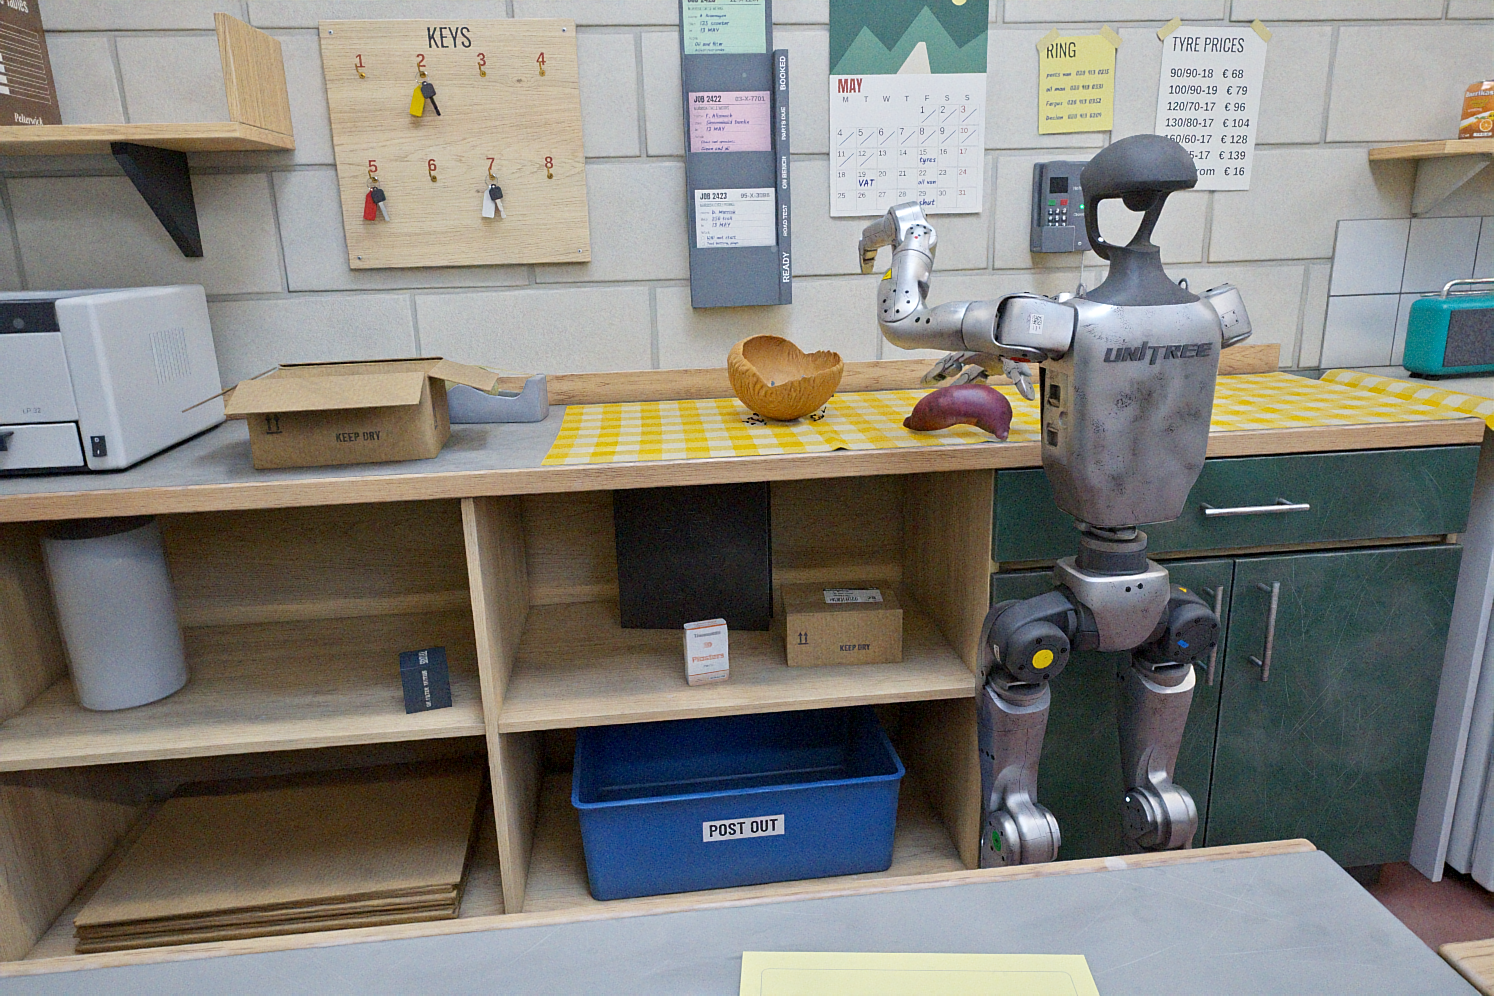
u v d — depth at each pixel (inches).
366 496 55.55
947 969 16.74
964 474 65.48
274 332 73.30
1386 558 63.80
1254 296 80.88
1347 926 17.53
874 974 16.67
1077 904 18.28
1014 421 65.15
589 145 72.29
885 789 67.65
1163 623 53.46
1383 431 61.41
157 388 61.93
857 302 77.48
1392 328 82.54
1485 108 75.18
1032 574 61.34
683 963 17.10
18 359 55.41
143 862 68.53
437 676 62.73
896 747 86.38
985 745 57.40
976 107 74.30
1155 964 16.77
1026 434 61.17
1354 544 64.62
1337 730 66.88
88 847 71.64
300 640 74.66
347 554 77.72
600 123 71.99
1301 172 78.61
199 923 64.05
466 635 74.72
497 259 72.87
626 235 74.26
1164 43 74.71
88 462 57.33
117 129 59.18
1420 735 67.73
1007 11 73.06
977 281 78.07
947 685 64.54
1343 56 76.59
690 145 72.12
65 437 56.70
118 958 17.61
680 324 76.42
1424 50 77.17
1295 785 67.68
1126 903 18.27
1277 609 63.90
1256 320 81.44
